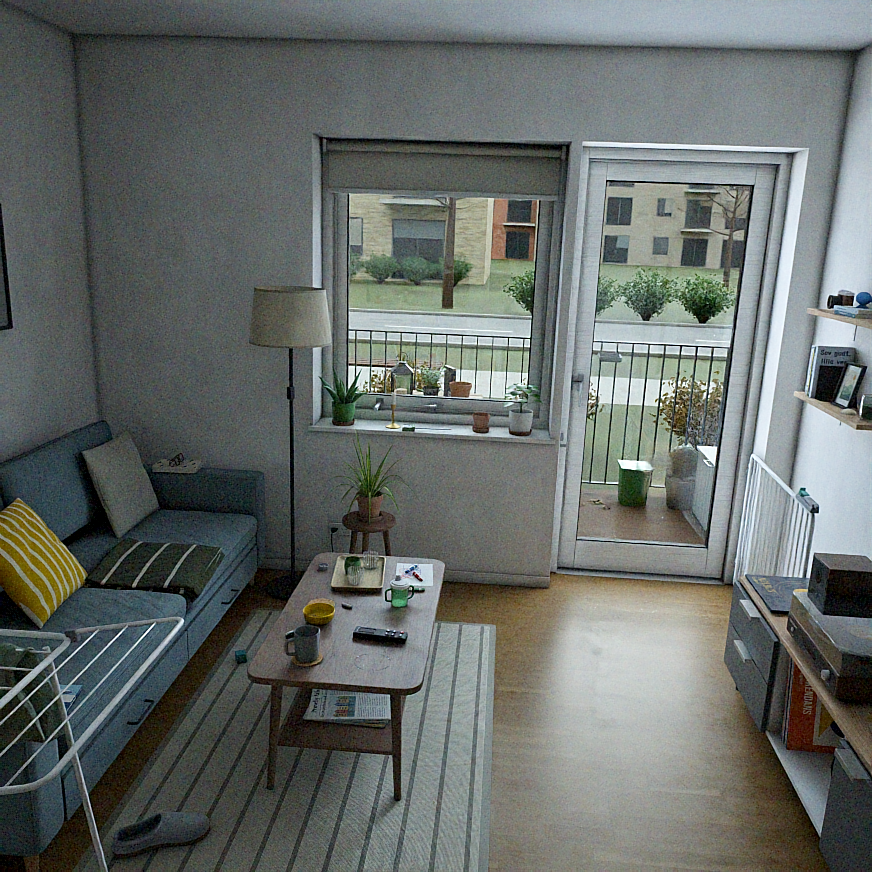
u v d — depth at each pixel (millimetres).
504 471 4013
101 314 3983
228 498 3840
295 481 4116
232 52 3634
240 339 3957
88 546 3342
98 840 1804
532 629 3690
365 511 3777
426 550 4151
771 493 3666
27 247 3421
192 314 3946
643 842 2405
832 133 3514
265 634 3540
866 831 1999
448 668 3320
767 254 3866
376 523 3777
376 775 2648
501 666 3361
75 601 2851
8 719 1692
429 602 2953
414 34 3429
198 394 4044
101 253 3908
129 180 3811
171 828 2301
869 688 2284
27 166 3388
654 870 2299
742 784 2681
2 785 2032
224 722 2900
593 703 3118
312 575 3145
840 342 3421
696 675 3350
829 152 3534
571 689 3209
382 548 4168
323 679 2419
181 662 3003
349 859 2290
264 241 3830
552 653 3482
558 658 3443
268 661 2508
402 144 3810
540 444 3964
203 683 3148
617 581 4247
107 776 2601
